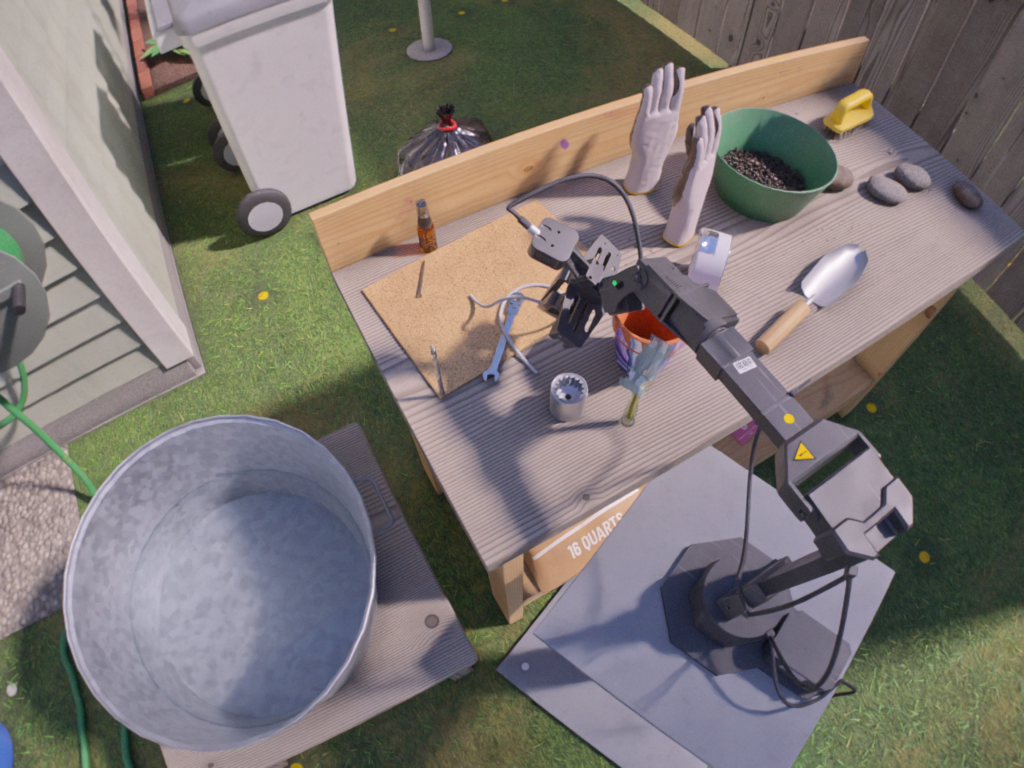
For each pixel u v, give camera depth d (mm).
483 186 994
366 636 947
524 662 1422
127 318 1502
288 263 2051
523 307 929
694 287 657
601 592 918
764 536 959
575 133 1001
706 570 886
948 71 1694
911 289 965
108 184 1532
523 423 838
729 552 938
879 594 905
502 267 968
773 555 943
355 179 2195
